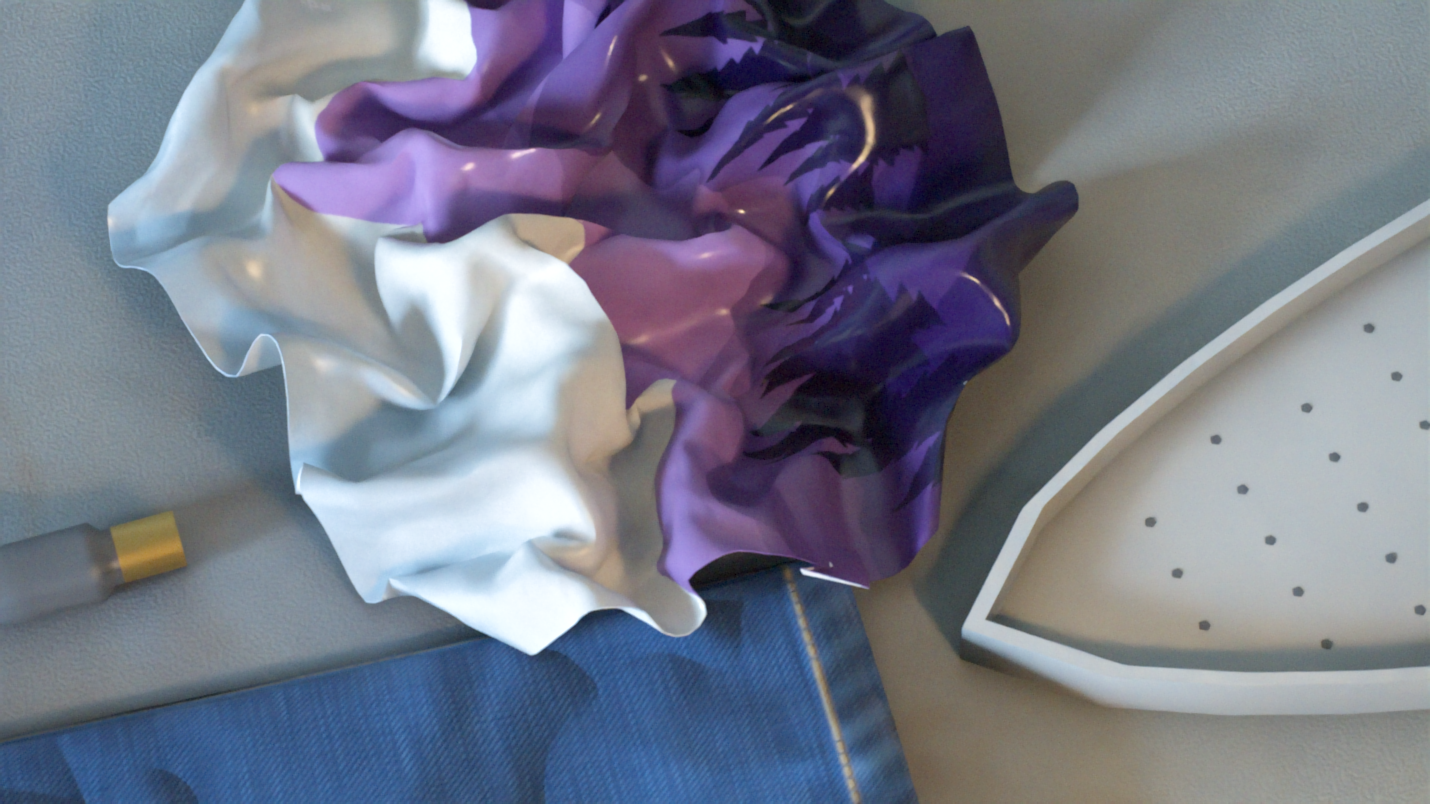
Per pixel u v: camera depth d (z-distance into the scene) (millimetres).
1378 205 768
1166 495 730
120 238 756
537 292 733
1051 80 786
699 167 756
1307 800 699
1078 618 716
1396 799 698
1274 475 732
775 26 780
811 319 743
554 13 778
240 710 704
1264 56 788
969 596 722
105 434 744
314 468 713
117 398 748
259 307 740
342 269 759
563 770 693
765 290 755
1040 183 772
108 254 766
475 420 734
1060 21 794
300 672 716
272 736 699
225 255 743
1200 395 742
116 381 750
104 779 695
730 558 727
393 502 708
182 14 798
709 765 691
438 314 735
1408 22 792
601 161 773
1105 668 700
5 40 795
